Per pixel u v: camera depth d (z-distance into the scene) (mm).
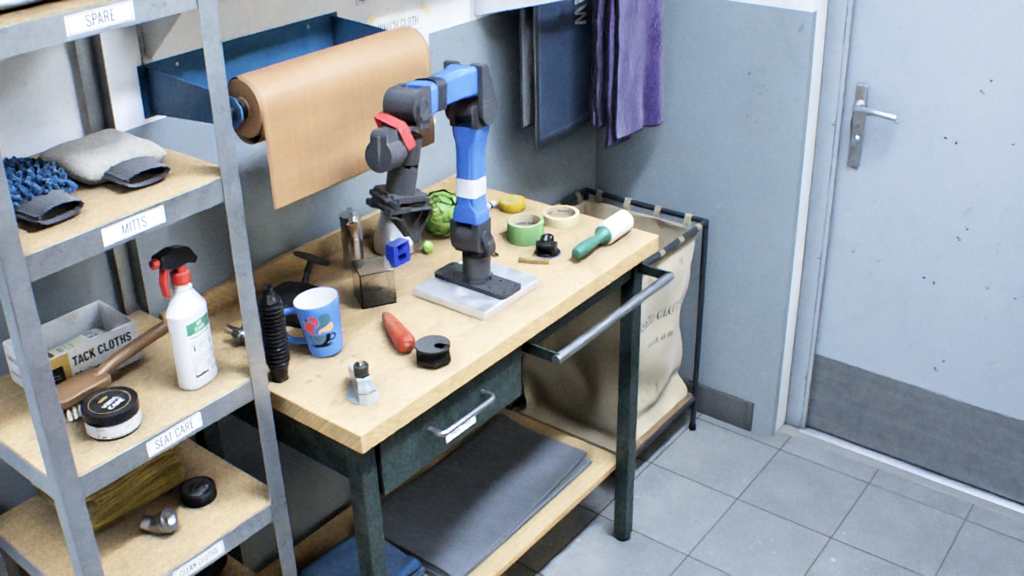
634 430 2719
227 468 2010
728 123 2969
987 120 2601
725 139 2995
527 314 2148
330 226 2444
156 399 1742
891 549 2788
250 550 2501
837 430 3236
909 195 2813
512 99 2889
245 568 2143
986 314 2789
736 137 2969
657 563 2779
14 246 1373
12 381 1804
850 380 3142
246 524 1877
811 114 2855
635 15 2702
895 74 2715
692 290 3266
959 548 2777
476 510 2601
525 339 2120
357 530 1933
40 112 1783
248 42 2108
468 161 2086
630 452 2734
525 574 2758
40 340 1442
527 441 2851
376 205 1907
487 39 2733
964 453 2978
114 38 1863
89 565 1608
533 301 2198
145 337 1796
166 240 2076
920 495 2989
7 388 1783
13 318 1405
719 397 3337
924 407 3011
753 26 2809
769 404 3232
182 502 1906
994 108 2578
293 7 2184
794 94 2805
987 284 2757
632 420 2694
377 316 2158
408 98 1817
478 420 2097
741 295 3155
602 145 3285
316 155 1914
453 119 2066
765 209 2994
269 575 2420
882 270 2946
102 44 1847
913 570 2710
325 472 2653
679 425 3353
